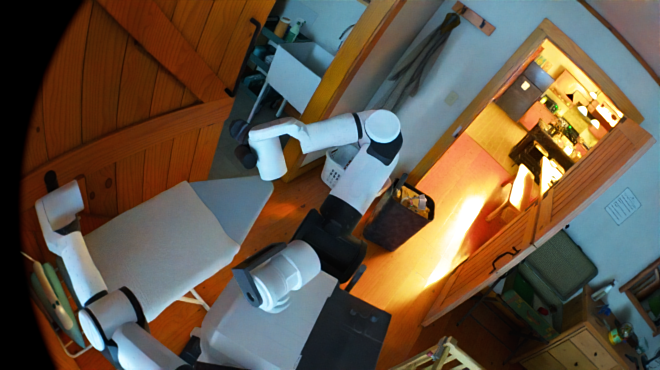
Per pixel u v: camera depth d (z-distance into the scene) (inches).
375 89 107.14
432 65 94.64
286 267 18.64
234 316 18.92
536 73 312.42
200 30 31.38
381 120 29.01
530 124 344.03
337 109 95.29
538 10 77.47
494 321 118.18
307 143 28.70
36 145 18.29
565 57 314.77
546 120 334.15
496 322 118.43
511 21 82.44
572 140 328.92
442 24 86.52
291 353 19.13
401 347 89.36
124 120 30.43
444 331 101.94
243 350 17.77
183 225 39.64
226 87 43.97
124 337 15.22
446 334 101.53
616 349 87.85
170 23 25.97
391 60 97.12
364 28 73.51
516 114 340.81
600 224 95.09
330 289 24.02
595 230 96.62
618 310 102.51
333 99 85.59
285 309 21.14
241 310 19.47
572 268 103.23
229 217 45.20
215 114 46.54
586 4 69.66
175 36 28.13
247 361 17.71
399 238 106.86
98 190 32.88
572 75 309.13
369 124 28.71
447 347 52.10
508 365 106.69
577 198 69.74
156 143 38.51
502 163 231.70
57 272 30.63
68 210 16.18
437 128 106.62
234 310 19.21
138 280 31.07
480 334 109.70
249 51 39.46
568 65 317.21
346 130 29.41
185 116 40.44
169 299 32.68
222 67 40.46
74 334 20.51
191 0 26.36
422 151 112.16
